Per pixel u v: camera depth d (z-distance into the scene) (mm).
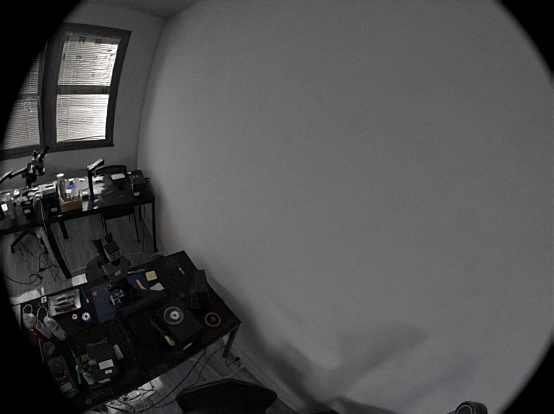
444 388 461
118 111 1658
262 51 719
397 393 600
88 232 1591
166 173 1514
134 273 938
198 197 1206
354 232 644
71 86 1008
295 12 582
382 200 571
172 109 1312
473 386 378
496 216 362
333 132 623
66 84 947
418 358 540
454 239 450
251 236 953
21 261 750
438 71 381
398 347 591
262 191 856
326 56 570
